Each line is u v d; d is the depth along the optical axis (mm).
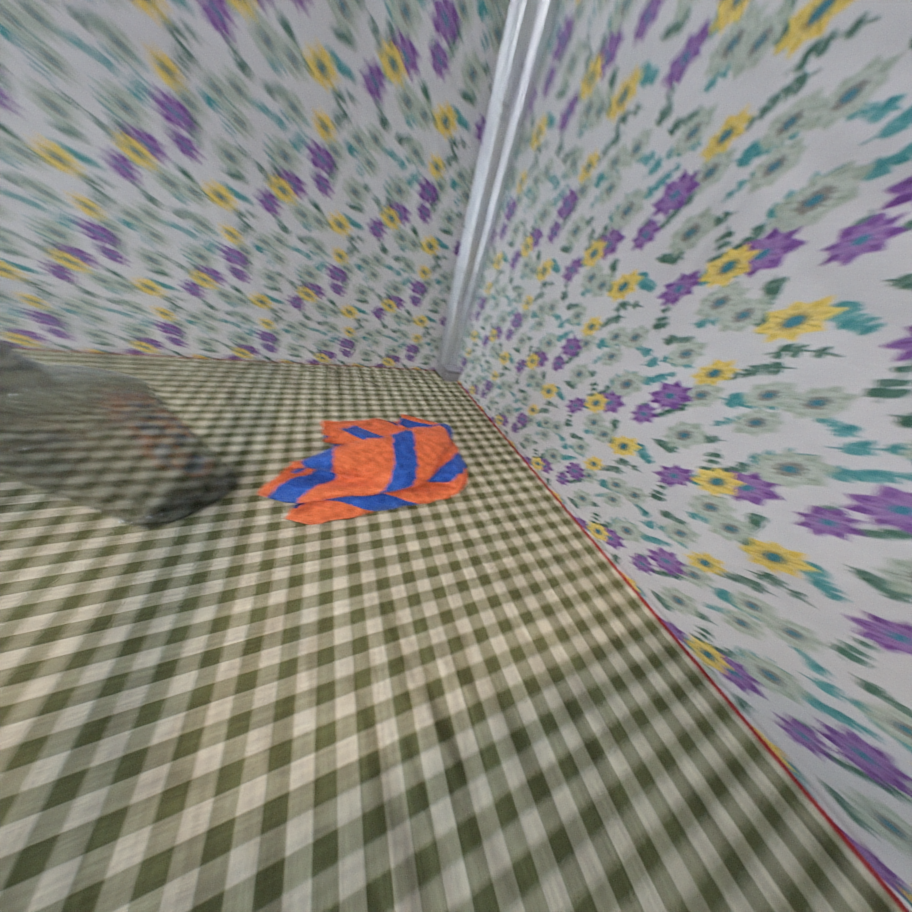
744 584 178
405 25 252
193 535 219
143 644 161
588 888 123
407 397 488
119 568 191
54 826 112
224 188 309
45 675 145
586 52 228
